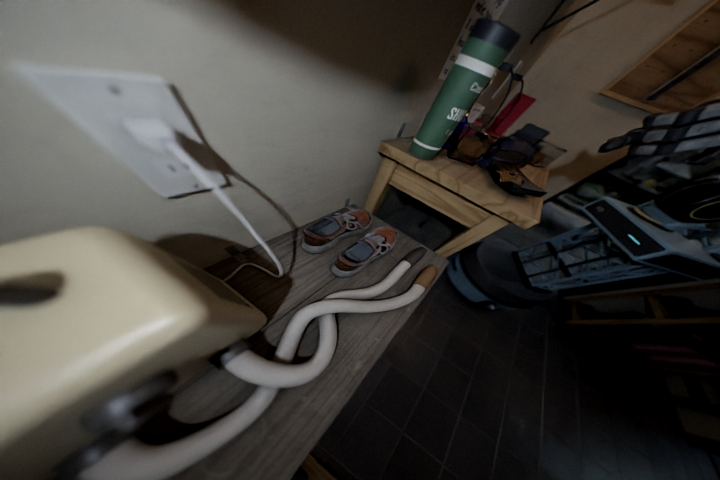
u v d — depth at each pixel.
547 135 0.765
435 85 0.381
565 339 1.168
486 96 0.643
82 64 0.111
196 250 0.289
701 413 0.987
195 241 0.274
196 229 0.259
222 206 0.258
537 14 0.438
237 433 0.204
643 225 0.542
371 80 0.263
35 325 0.094
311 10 0.162
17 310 0.095
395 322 0.361
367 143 0.377
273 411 0.240
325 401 0.260
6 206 0.133
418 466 0.636
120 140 0.141
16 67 0.097
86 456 0.149
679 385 1.110
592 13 0.596
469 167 0.440
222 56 0.148
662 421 0.982
